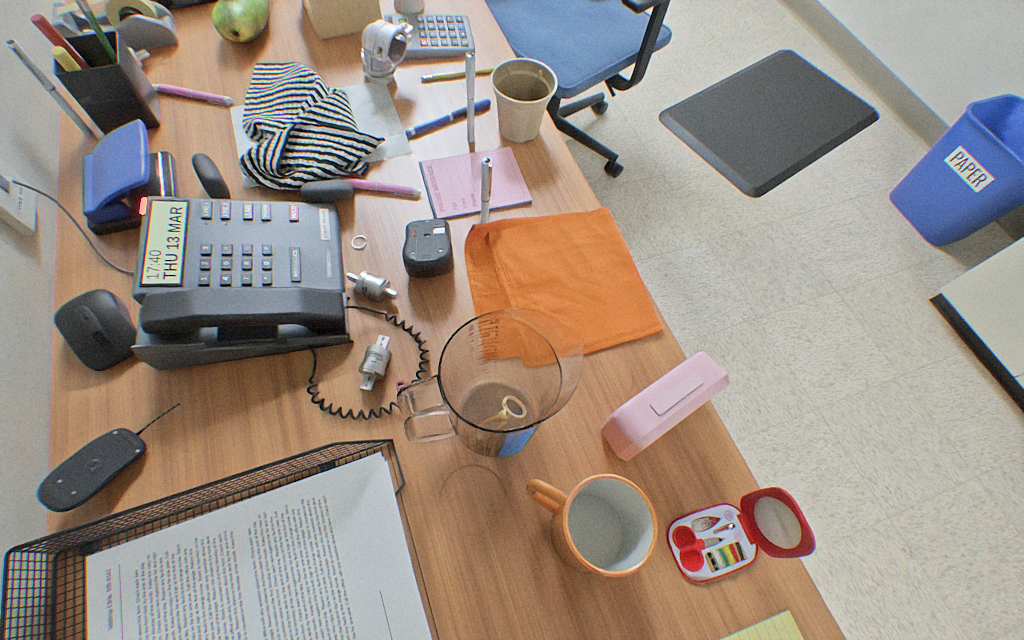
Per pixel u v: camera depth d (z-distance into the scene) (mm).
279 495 493
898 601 1171
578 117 1859
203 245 563
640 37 1351
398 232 660
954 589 1191
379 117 755
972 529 1258
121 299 579
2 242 534
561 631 464
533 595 476
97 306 543
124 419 527
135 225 631
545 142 754
